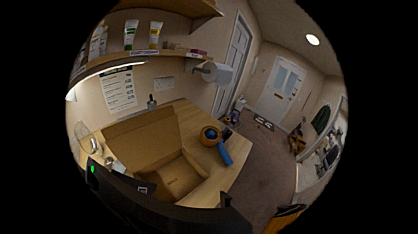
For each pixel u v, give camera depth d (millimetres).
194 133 439
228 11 462
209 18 303
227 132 416
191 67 528
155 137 190
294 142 1534
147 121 159
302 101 1520
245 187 810
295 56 1236
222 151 339
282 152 1385
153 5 131
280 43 1297
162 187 190
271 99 2239
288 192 558
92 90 154
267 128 2095
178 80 609
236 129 1837
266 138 1734
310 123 1215
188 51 325
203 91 932
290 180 760
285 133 2042
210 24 478
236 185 841
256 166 1109
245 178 932
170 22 295
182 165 283
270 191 693
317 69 810
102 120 255
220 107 1761
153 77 444
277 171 993
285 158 1235
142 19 175
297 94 1586
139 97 430
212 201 184
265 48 1764
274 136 1840
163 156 227
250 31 942
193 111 601
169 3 152
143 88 426
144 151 173
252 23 856
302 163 1032
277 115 2235
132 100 397
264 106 2469
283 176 878
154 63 399
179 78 606
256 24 962
